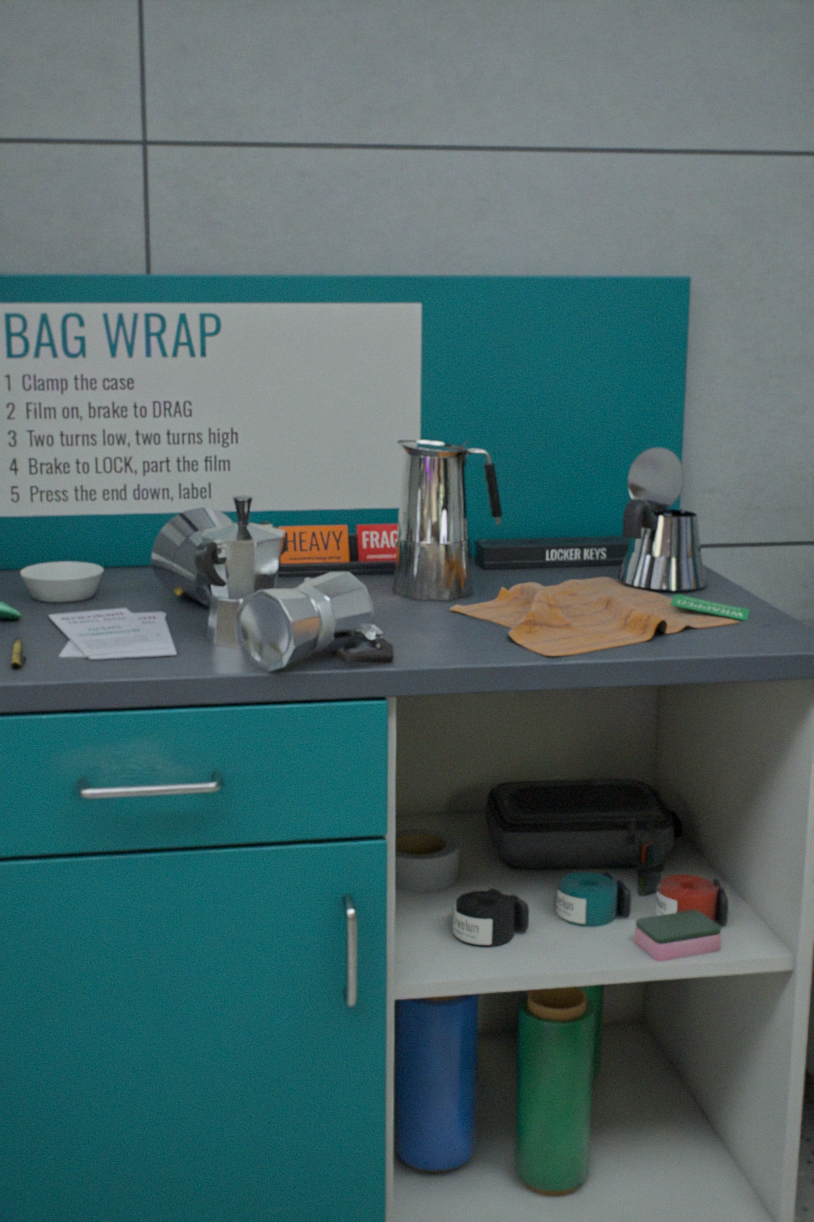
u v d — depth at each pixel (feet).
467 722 8.300
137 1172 6.384
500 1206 7.204
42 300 7.434
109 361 7.548
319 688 6.044
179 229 7.591
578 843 7.576
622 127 7.836
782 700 6.825
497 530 8.069
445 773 8.345
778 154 8.000
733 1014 7.518
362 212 7.718
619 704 8.423
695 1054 8.059
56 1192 6.344
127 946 6.153
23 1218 6.346
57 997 6.153
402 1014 7.282
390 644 6.192
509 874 7.600
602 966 6.669
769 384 8.273
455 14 7.578
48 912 6.067
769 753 6.985
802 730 6.630
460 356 7.830
